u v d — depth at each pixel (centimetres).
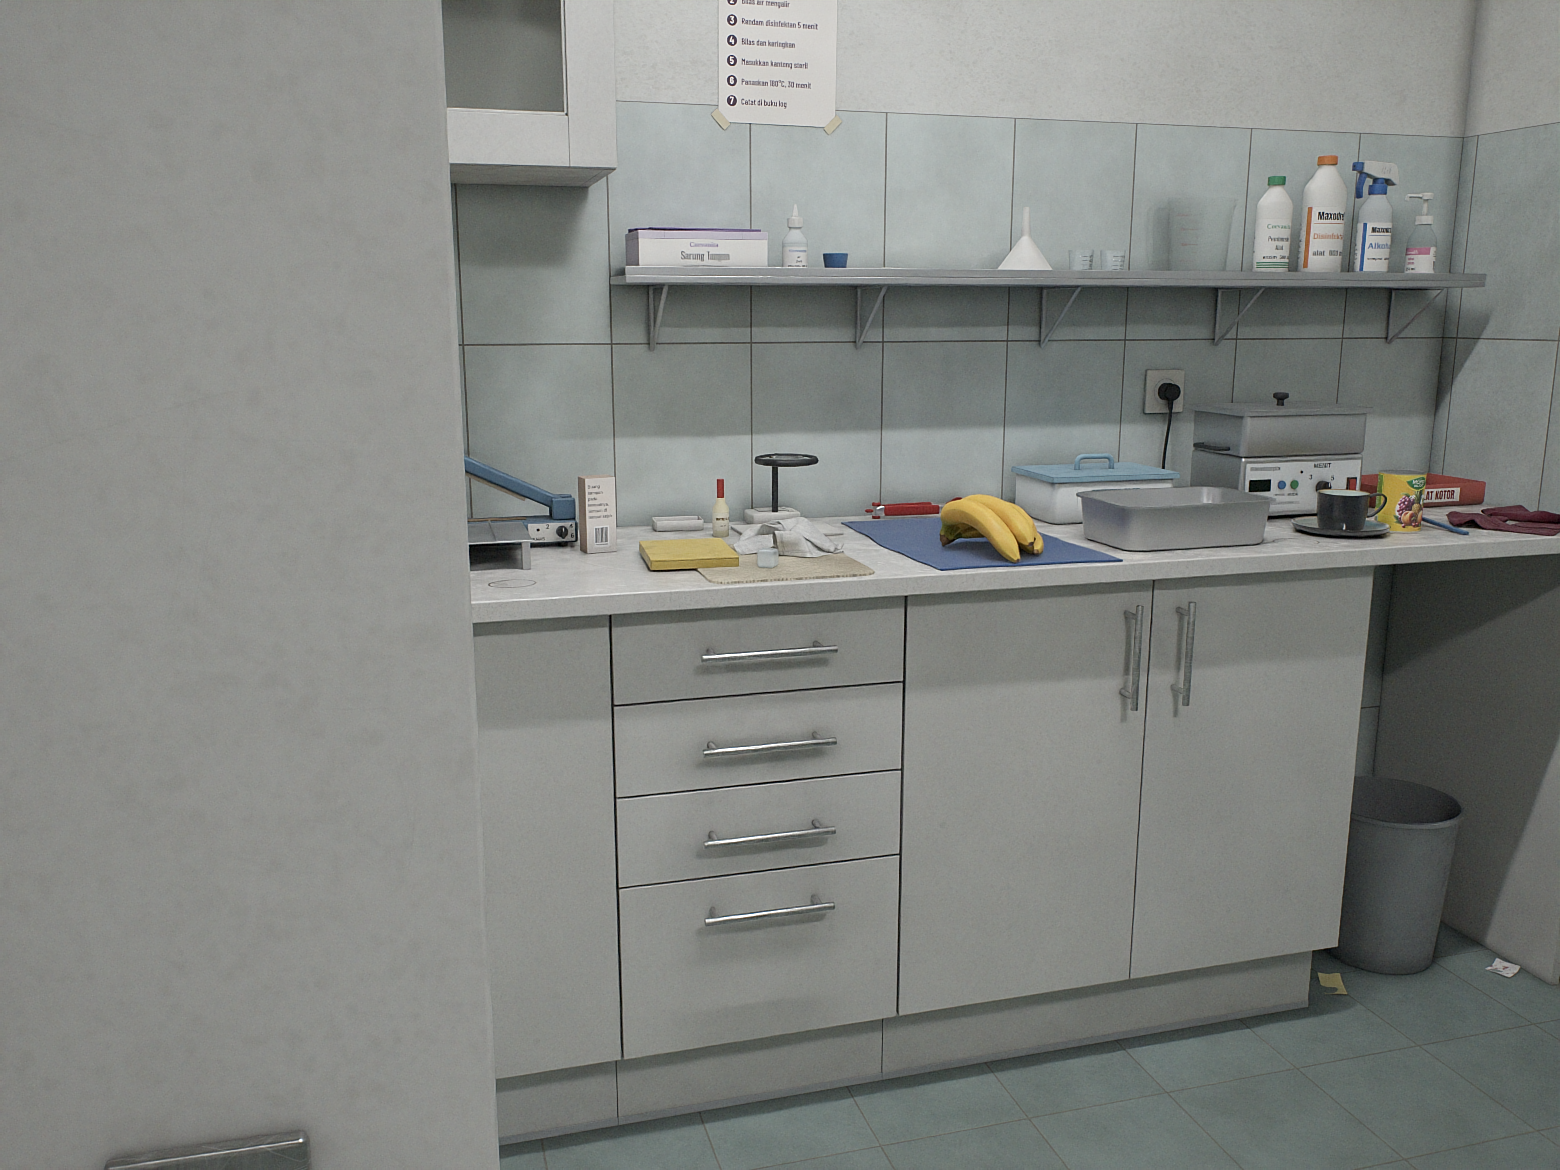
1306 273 241.6
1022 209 240.6
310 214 25.4
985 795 204.0
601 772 185.7
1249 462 233.4
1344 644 217.5
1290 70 250.1
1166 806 214.0
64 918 27.0
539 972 189.1
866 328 231.1
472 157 184.2
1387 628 283.1
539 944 188.3
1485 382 262.1
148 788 26.9
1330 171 246.3
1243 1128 203.9
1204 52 244.4
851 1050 214.2
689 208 223.7
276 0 24.5
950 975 208.9
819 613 190.1
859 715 195.2
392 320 26.2
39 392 24.9
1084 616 202.6
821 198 229.7
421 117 25.6
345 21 24.9
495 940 186.3
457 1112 30.0
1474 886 263.5
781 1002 201.3
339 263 25.7
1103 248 246.6
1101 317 249.4
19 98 23.8
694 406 230.8
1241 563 203.9
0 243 24.2
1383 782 265.7
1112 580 198.1
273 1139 28.7
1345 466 239.2
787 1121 205.6
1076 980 216.0
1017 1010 221.8
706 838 192.2
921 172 233.8
